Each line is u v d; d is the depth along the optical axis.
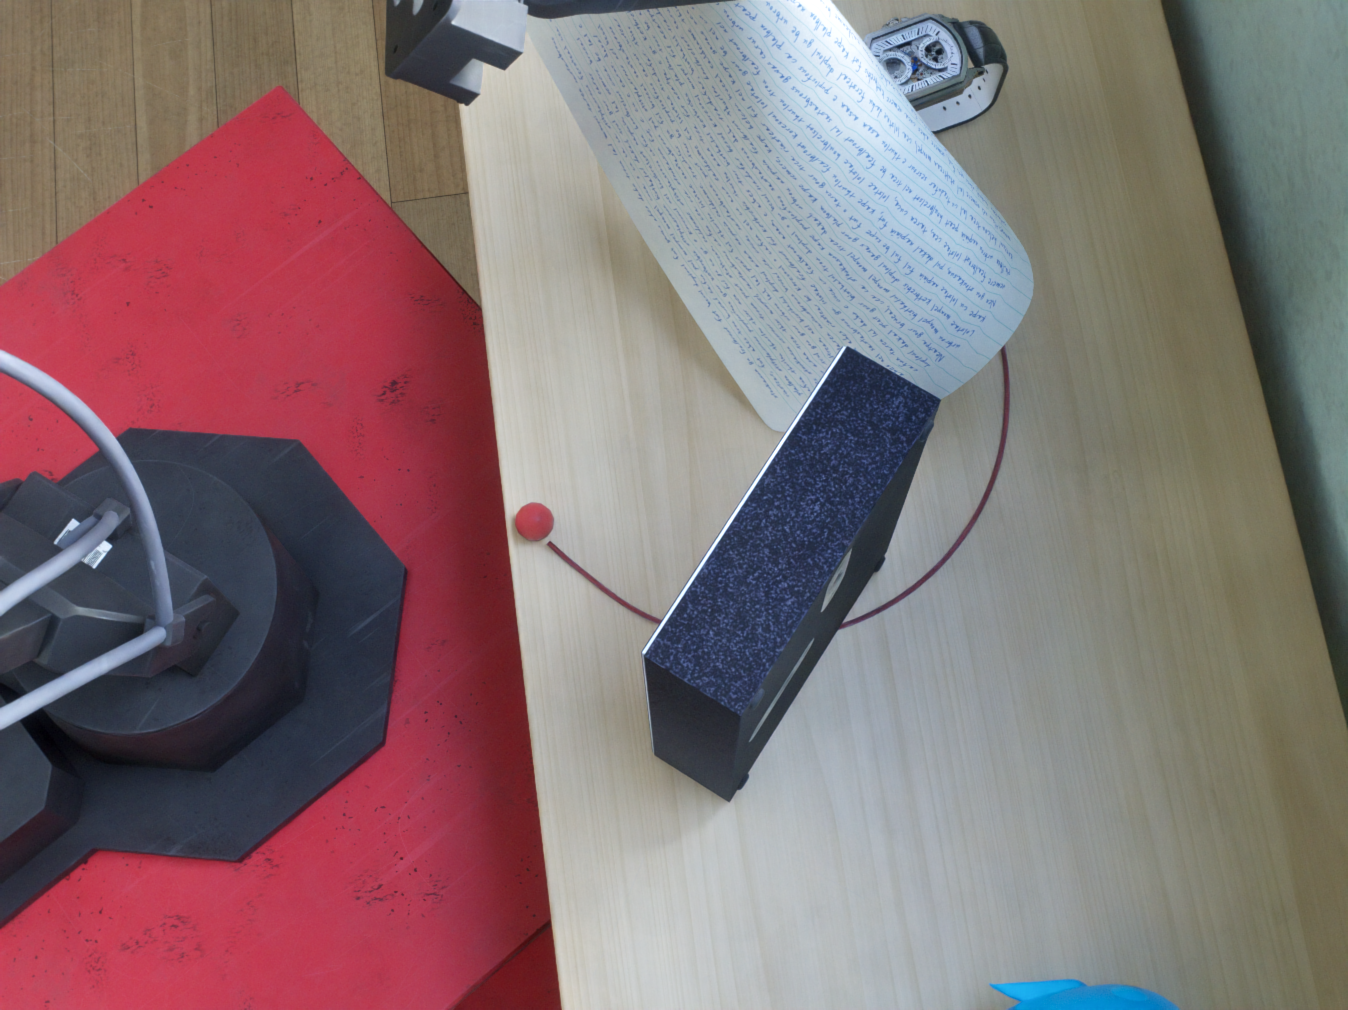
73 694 0.765
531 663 0.761
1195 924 0.725
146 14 1.846
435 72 0.491
